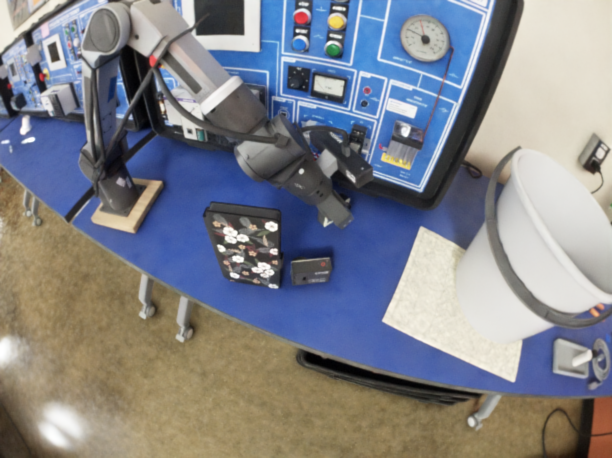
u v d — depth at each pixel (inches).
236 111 10.45
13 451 14.85
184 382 36.18
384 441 32.00
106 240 17.73
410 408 35.46
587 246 11.29
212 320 43.61
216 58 17.71
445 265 18.35
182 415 32.59
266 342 42.15
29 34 17.40
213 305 15.68
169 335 40.85
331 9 12.67
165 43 8.24
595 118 15.01
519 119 21.21
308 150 12.13
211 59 9.91
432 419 33.86
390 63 14.24
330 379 38.83
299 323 15.45
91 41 7.20
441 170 18.64
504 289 11.66
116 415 29.82
